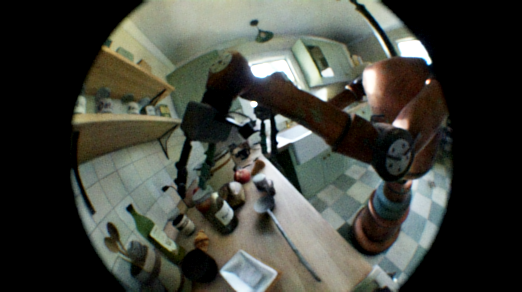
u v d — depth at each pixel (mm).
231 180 613
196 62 796
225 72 139
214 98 157
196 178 870
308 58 1115
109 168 120
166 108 511
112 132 106
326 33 1033
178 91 846
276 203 366
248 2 348
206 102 157
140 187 270
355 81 353
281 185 451
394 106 146
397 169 84
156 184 381
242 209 401
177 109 890
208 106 146
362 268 62
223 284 125
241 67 146
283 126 1563
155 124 330
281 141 1043
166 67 749
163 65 670
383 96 177
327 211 1013
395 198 246
